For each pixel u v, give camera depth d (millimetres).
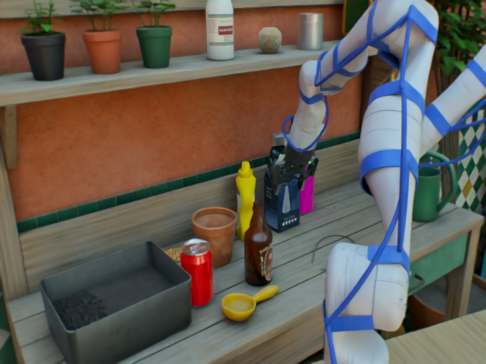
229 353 919
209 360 895
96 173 1181
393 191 639
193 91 1287
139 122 1215
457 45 1626
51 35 891
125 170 1225
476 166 2334
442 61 1734
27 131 1060
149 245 1095
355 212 1471
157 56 1036
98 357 855
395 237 608
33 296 1082
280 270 1173
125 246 1214
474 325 1021
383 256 592
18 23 996
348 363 621
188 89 1276
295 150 1188
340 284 594
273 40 1219
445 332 1001
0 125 947
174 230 1292
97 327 836
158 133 1255
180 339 950
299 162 1214
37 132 1073
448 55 1627
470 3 1611
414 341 977
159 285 1028
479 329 1009
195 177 1353
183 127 1296
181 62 1128
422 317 1939
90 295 987
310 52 1270
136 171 1245
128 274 1070
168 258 1033
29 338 954
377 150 668
